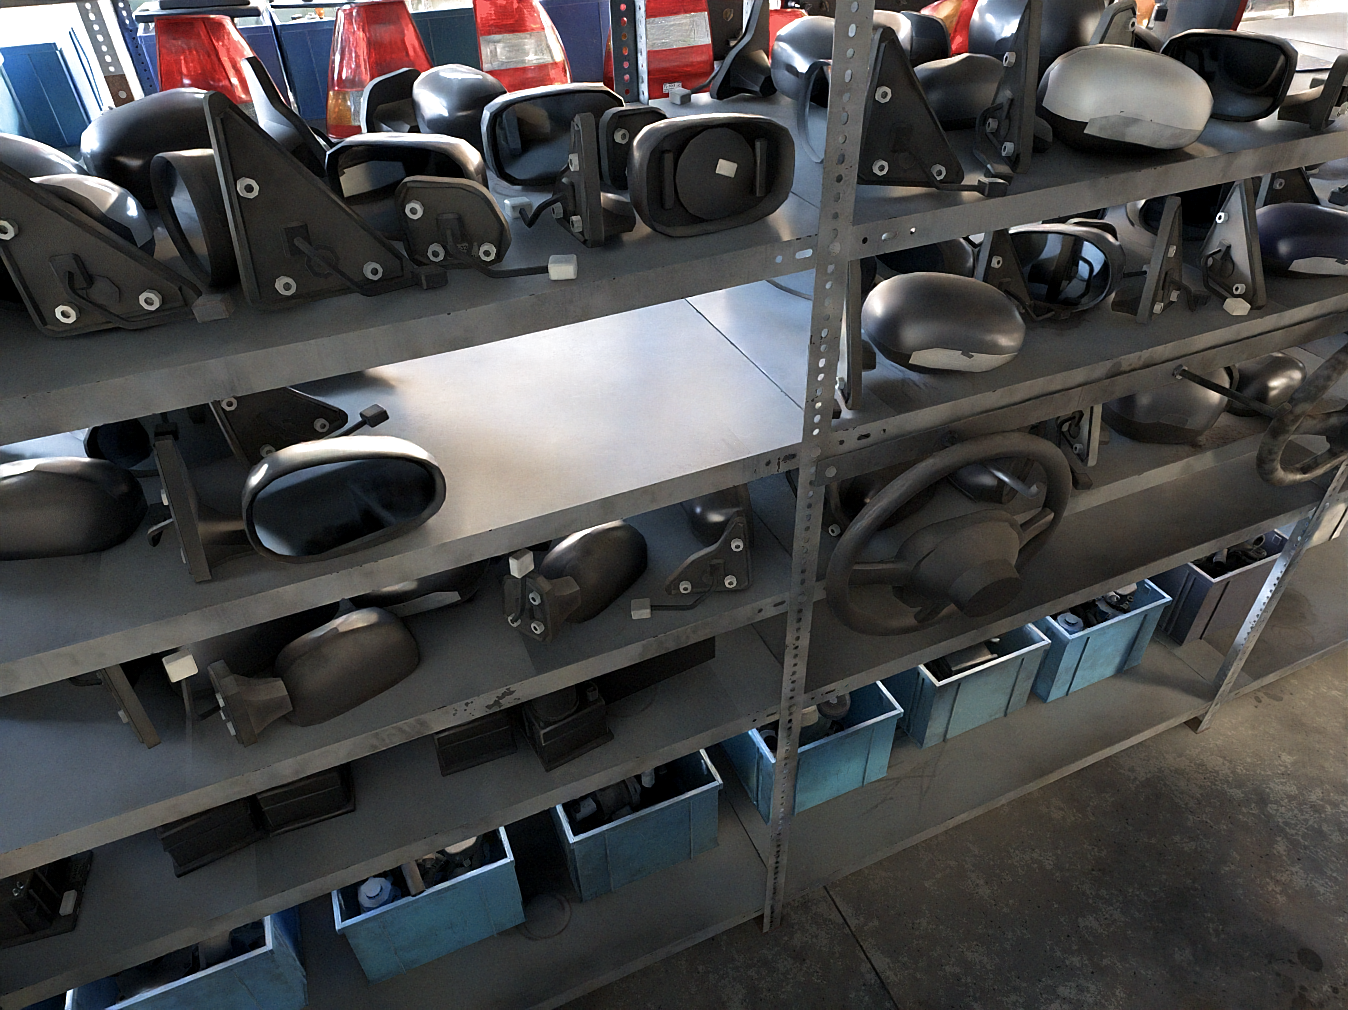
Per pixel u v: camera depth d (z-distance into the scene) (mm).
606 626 1188
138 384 731
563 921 1734
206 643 1075
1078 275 1310
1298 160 1158
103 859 1196
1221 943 1791
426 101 1105
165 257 925
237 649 1098
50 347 768
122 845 1213
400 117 1193
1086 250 1289
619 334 1315
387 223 942
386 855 1200
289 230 765
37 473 924
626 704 1387
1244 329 1322
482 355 1276
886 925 1835
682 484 1039
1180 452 1475
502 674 1126
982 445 1092
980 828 2005
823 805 1924
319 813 1236
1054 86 1073
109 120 979
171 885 1166
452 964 1673
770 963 1779
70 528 923
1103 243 1276
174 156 803
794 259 925
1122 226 1621
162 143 981
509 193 1055
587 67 2549
